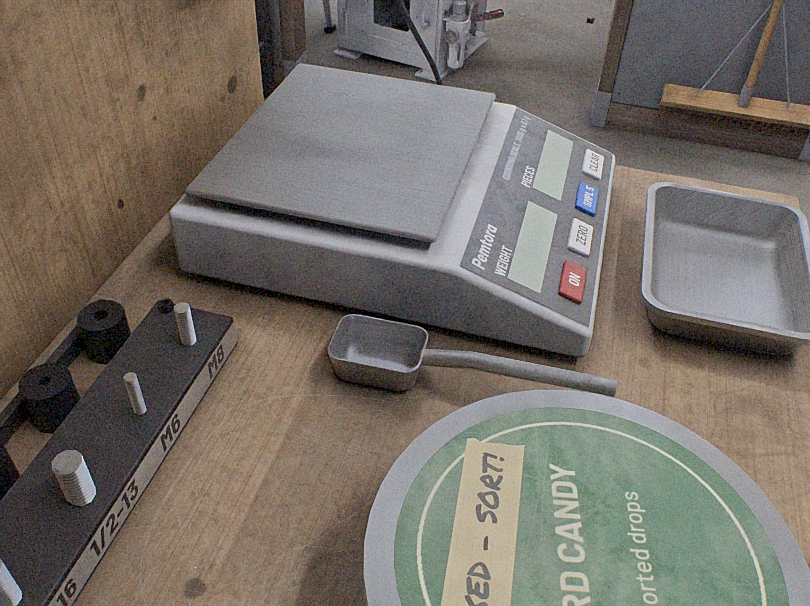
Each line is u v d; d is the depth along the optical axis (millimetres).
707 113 2318
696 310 463
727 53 2227
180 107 509
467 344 436
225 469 367
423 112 511
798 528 352
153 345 397
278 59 2511
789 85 2236
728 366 430
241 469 368
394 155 469
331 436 384
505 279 413
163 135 495
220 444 378
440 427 313
